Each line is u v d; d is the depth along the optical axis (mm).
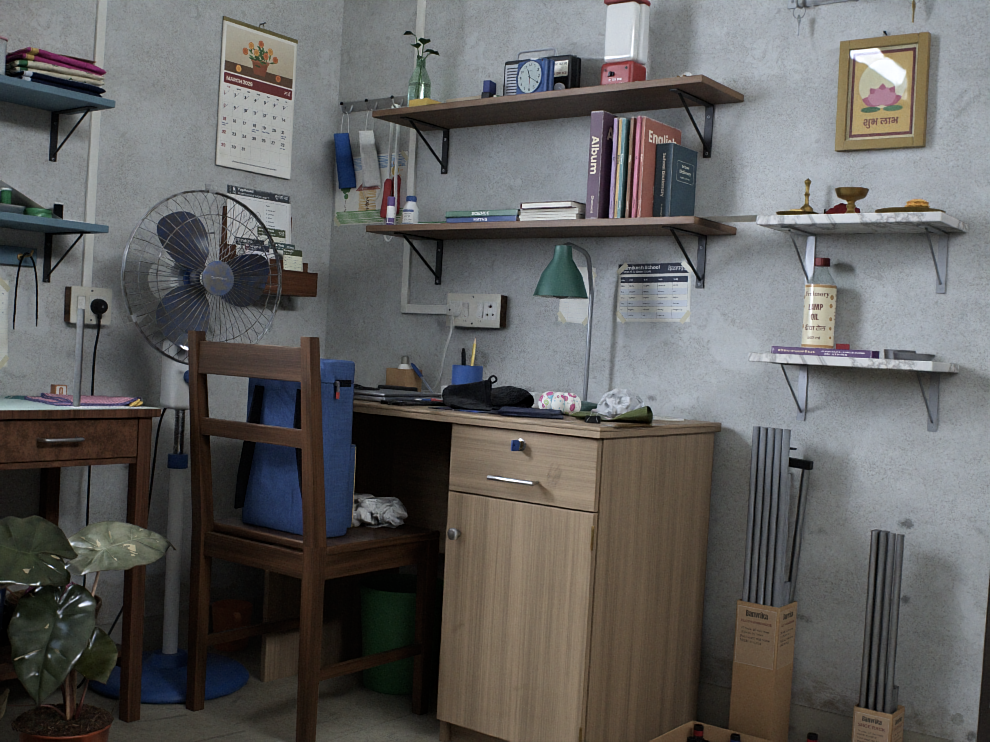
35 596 2073
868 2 2544
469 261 3231
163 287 2848
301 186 3459
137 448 2550
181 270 2816
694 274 2802
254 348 2509
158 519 3112
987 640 2371
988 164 2384
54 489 2787
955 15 2427
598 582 2340
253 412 2635
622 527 2404
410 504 3239
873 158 2534
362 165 3425
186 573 3198
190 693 2680
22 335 2760
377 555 2600
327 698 2836
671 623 2606
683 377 2816
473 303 3175
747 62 2722
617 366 2931
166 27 3036
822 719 2577
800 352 2439
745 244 2720
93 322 2876
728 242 2747
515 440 2408
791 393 2645
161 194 3058
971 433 2398
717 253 2765
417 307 3330
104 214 2922
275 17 3335
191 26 3100
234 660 3011
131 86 2962
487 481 2481
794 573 2586
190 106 3115
